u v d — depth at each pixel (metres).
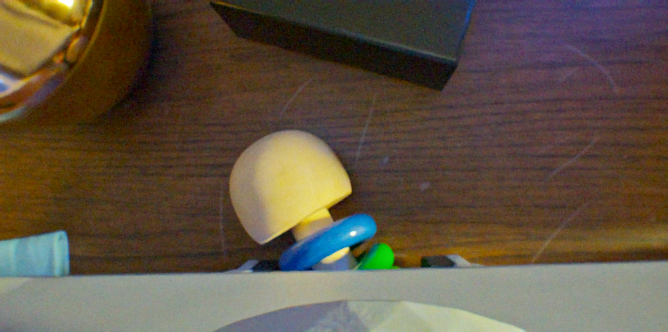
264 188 0.101
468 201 0.135
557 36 0.137
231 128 0.152
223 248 0.147
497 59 0.139
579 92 0.134
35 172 0.164
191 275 0.076
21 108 0.105
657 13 0.132
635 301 0.053
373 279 0.069
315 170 0.105
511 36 0.139
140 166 0.156
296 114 0.148
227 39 0.157
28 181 0.164
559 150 0.132
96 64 0.112
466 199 0.135
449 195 0.136
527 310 0.051
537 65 0.137
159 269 0.150
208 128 0.154
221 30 0.158
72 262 0.156
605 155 0.130
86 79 0.112
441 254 0.135
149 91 0.160
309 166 0.104
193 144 0.154
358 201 0.141
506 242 0.132
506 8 0.141
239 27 0.143
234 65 0.155
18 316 0.055
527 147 0.134
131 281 0.073
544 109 0.135
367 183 0.141
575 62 0.135
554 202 0.131
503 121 0.136
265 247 0.145
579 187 0.130
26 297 0.064
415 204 0.138
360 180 0.142
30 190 0.163
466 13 0.113
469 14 0.113
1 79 0.095
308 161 0.105
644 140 0.129
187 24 0.160
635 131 0.129
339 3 0.119
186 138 0.155
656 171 0.127
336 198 0.107
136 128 0.159
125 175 0.157
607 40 0.134
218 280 0.072
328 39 0.126
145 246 0.152
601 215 0.128
